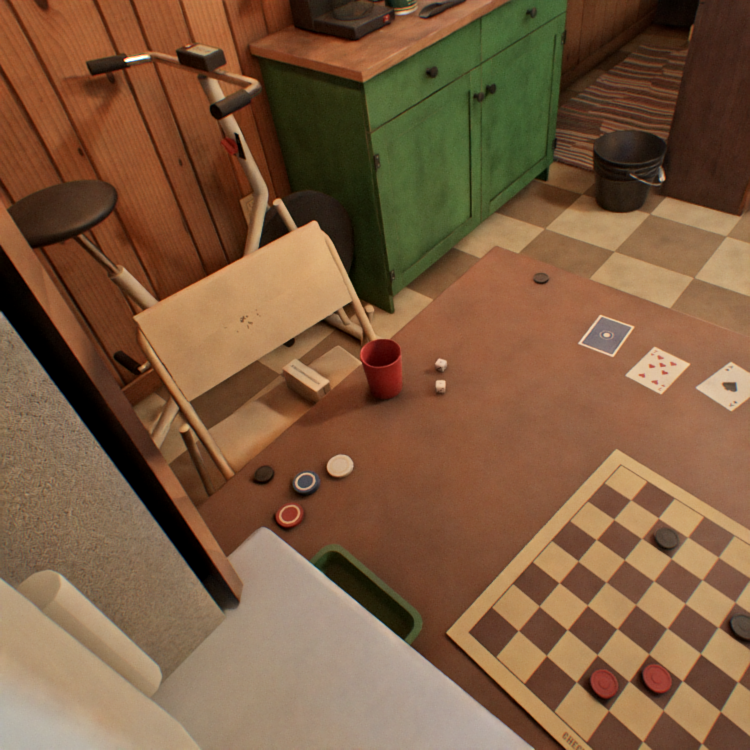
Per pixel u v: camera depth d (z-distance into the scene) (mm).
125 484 240
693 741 663
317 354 2176
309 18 1853
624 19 3708
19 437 199
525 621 763
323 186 2087
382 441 979
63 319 198
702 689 695
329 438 994
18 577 221
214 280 1198
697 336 1075
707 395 983
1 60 1424
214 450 1245
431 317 1176
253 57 1903
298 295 1302
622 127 3100
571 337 1103
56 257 1689
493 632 757
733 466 890
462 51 1957
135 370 1770
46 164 1575
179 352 1181
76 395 259
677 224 2505
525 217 2647
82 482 225
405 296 2356
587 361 1058
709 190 2514
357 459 959
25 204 1313
